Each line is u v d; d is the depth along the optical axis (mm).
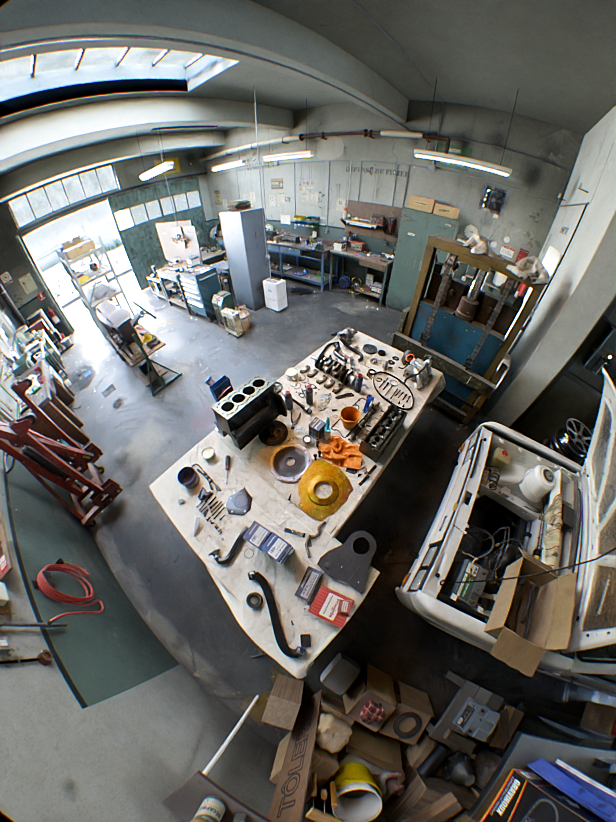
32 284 2828
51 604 687
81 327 4265
